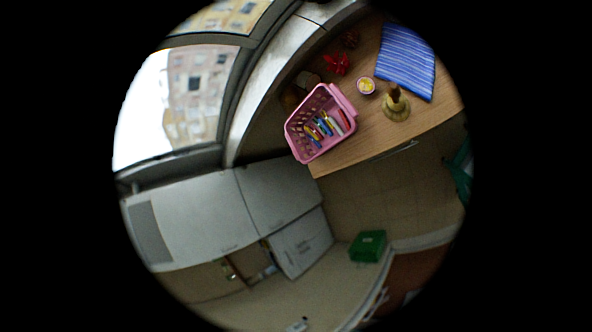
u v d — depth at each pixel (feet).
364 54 0.670
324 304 1.530
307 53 0.998
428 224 1.693
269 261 3.854
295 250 3.454
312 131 1.327
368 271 2.104
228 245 2.263
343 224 4.329
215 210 2.427
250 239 2.651
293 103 1.388
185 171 3.136
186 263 1.355
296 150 1.283
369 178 3.303
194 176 3.434
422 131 0.541
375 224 3.268
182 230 1.703
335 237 4.754
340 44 0.779
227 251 2.176
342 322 0.695
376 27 0.393
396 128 0.720
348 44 0.653
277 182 3.741
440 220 1.320
